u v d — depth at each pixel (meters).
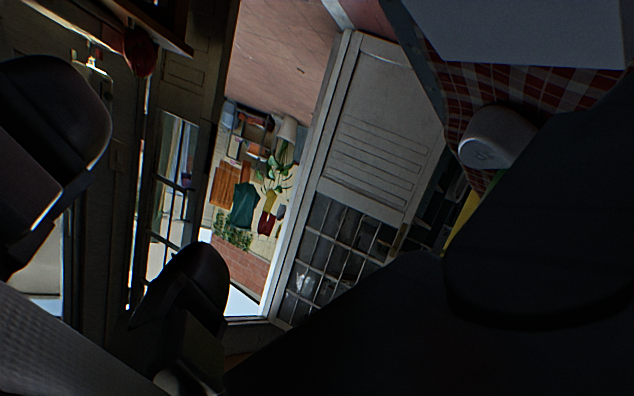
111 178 1.478
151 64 1.023
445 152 2.763
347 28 2.093
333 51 2.235
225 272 0.138
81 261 1.586
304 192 2.503
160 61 1.349
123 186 1.530
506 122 0.248
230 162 6.738
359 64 2.100
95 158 0.093
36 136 0.080
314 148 2.378
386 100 2.103
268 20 2.477
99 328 1.791
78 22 0.920
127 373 0.060
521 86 0.225
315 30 2.301
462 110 0.295
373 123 2.168
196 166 1.394
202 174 1.393
